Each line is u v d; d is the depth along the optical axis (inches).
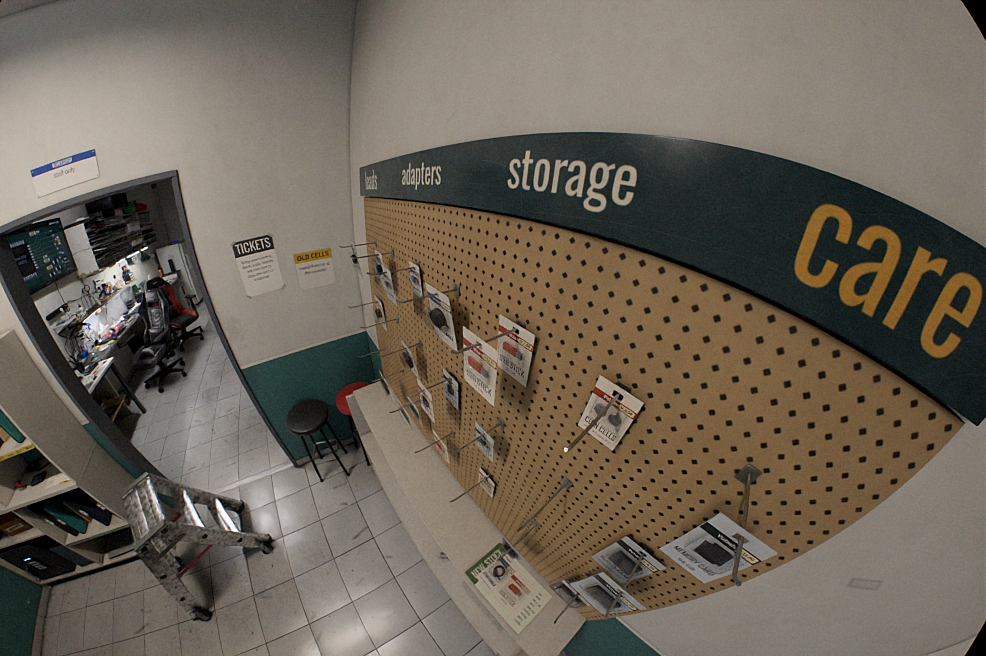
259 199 35.14
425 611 38.89
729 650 7.35
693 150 6.49
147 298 69.41
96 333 49.71
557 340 15.19
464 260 20.39
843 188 3.04
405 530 55.21
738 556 4.70
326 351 58.44
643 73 7.32
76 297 38.60
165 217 119.26
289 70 26.93
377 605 38.23
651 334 10.52
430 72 17.74
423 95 19.54
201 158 24.86
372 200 34.37
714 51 4.84
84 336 42.17
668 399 10.43
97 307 49.10
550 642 18.63
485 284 19.14
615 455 13.61
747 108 5.03
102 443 21.93
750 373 7.23
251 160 31.00
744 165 5.34
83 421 18.28
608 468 14.22
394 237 30.74
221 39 16.73
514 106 13.08
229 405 76.88
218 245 33.16
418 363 35.47
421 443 44.21
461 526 31.97
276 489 56.20
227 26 16.02
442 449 31.98
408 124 22.94
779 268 5.43
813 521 4.76
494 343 20.26
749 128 5.31
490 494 28.72
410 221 26.13
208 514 42.42
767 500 6.67
